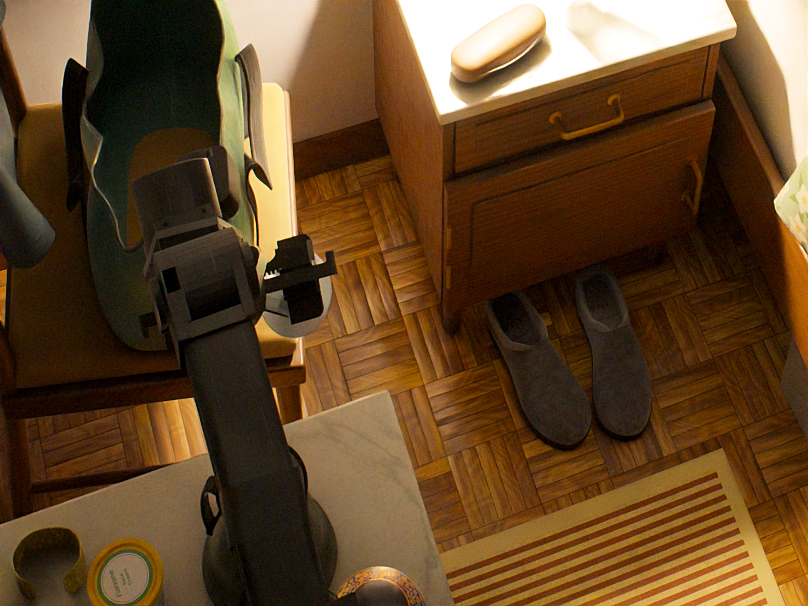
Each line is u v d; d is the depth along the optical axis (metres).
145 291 2.143
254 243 2.378
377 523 1.717
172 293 1.233
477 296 2.745
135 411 2.738
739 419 2.847
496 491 2.727
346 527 1.711
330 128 2.981
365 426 1.776
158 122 2.476
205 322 1.231
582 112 2.576
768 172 2.663
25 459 2.361
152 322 1.430
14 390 2.247
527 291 2.943
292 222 2.451
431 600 1.678
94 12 2.346
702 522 2.729
